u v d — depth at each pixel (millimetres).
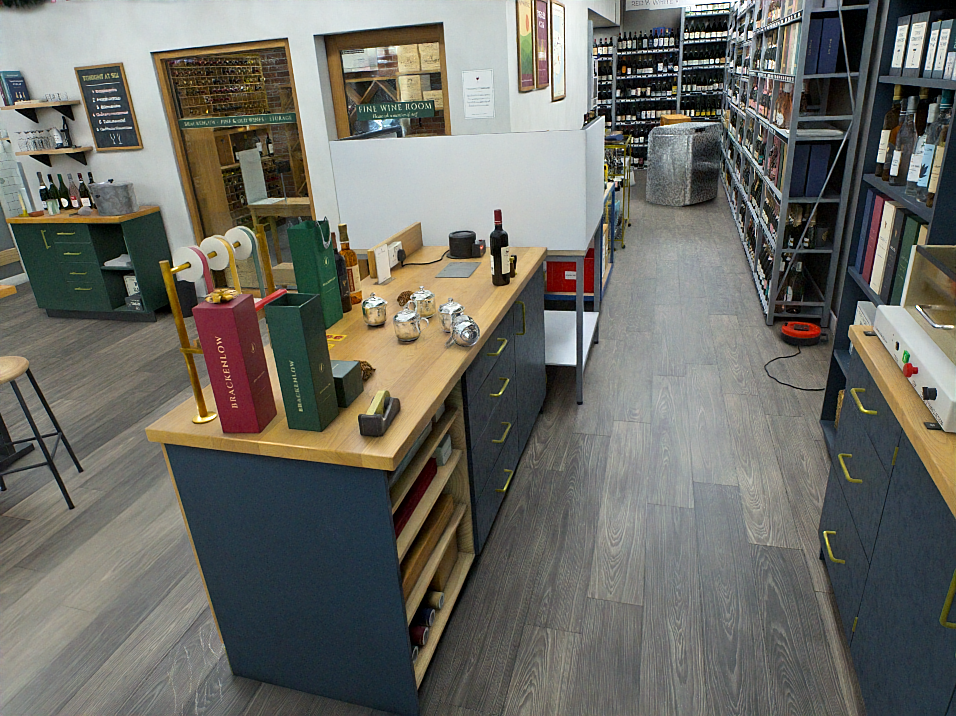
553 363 3559
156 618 2305
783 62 4484
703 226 7238
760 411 3382
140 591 2437
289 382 1572
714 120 11064
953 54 1849
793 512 2616
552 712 1868
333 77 4655
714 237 6759
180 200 5270
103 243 5254
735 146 7642
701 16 10479
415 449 1858
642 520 2636
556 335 3929
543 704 1894
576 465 3034
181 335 1610
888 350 1806
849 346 2897
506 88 4193
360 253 3562
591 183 3300
